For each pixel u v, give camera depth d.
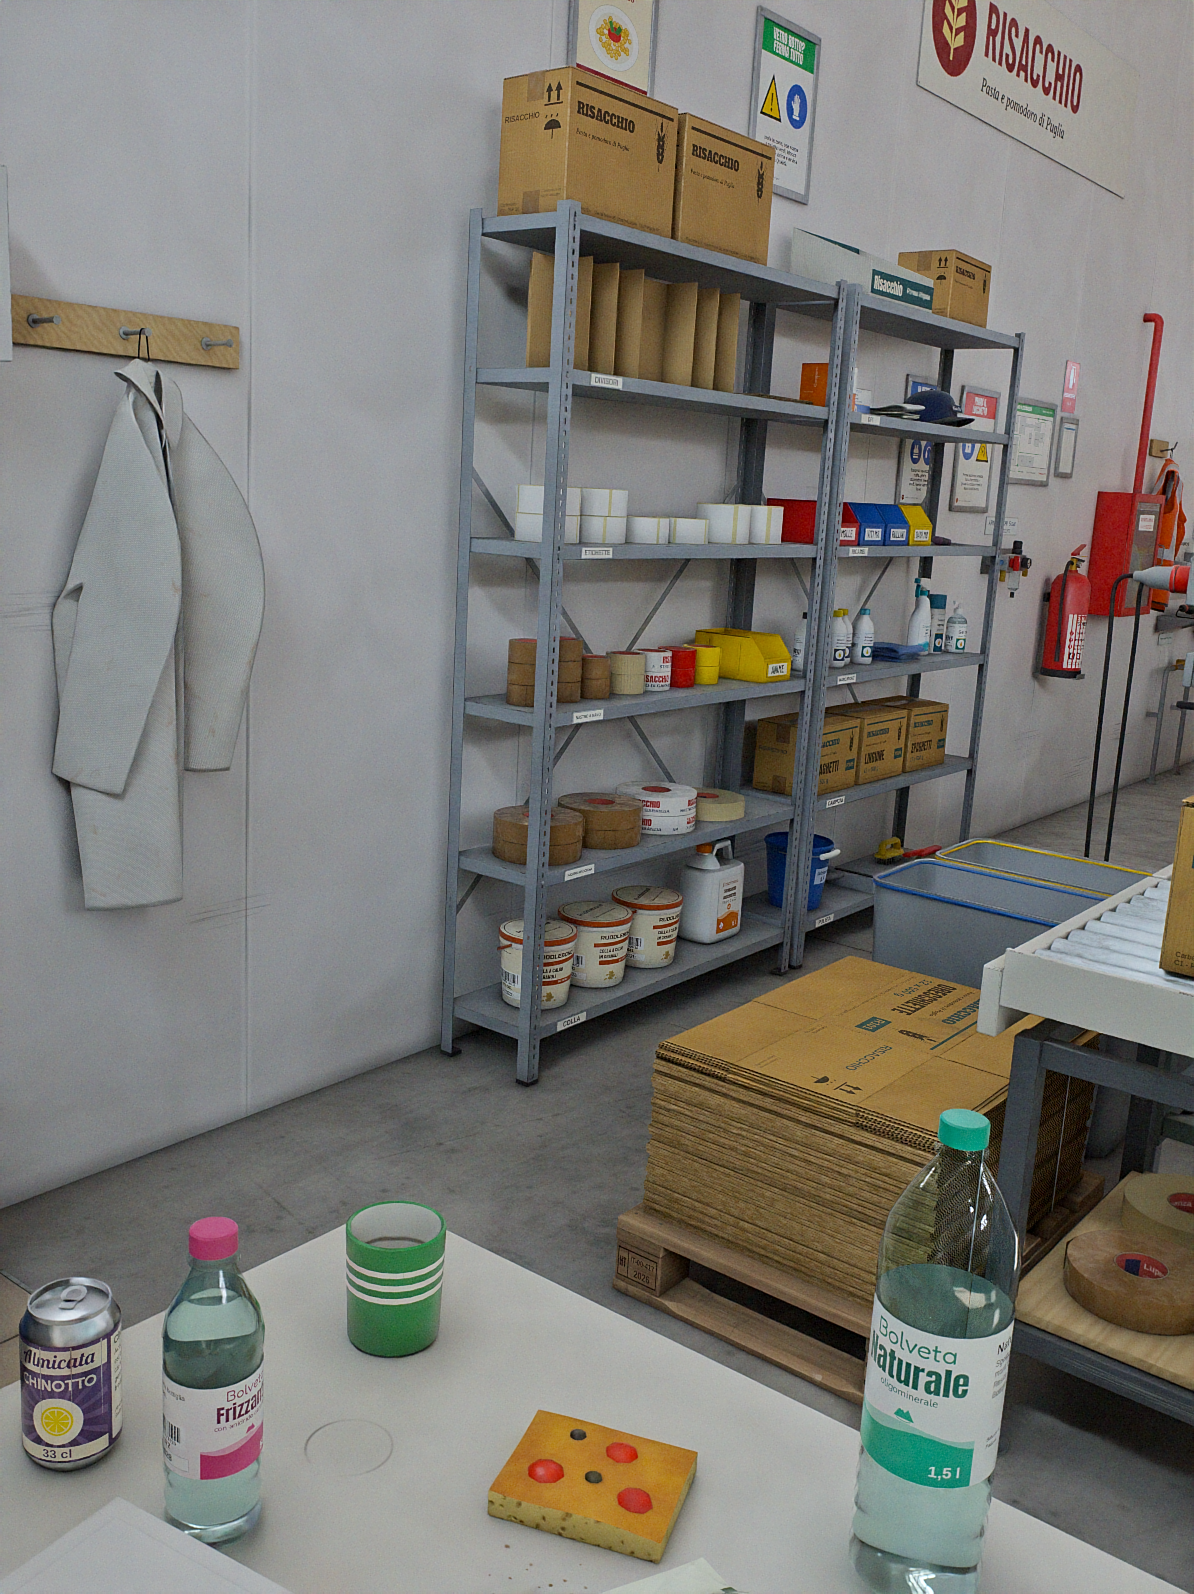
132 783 2.685
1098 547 6.685
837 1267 2.363
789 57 4.146
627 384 3.311
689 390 3.501
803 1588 0.923
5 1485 0.975
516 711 3.337
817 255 4.188
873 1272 2.323
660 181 3.352
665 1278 2.565
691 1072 2.495
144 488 2.564
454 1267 1.274
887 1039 2.598
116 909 2.716
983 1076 2.456
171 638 2.605
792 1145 2.386
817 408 3.977
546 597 3.231
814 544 4.144
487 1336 1.174
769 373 4.221
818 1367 2.380
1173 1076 1.987
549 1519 0.956
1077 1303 2.208
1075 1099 2.694
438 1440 1.045
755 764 4.487
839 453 4.115
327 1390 1.094
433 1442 1.042
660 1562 0.938
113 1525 0.838
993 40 5.093
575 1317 1.208
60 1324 0.965
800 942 4.426
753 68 4.028
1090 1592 0.933
